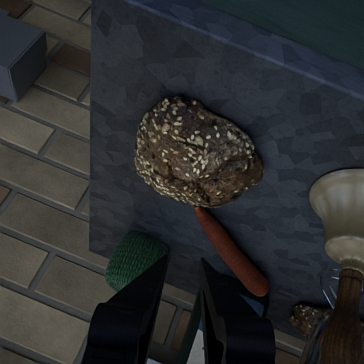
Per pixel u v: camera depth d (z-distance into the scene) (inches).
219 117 12.20
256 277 18.83
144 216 19.27
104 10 10.70
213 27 10.34
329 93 10.41
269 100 11.24
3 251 24.56
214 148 12.26
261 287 19.15
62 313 23.47
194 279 23.44
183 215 17.95
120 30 11.04
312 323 20.33
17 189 27.01
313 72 10.26
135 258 19.52
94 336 5.94
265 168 13.58
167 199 17.32
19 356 21.85
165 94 12.40
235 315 6.73
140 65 11.80
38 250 25.05
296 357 25.05
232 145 12.21
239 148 12.26
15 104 30.43
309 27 12.73
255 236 17.31
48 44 34.36
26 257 24.67
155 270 8.02
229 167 12.69
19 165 27.81
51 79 32.37
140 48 11.30
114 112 13.89
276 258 18.22
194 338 19.56
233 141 12.19
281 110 11.38
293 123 11.61
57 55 33.90
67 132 30.25
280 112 11.45
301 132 11.78
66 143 29.57
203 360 18.89
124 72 12.24
